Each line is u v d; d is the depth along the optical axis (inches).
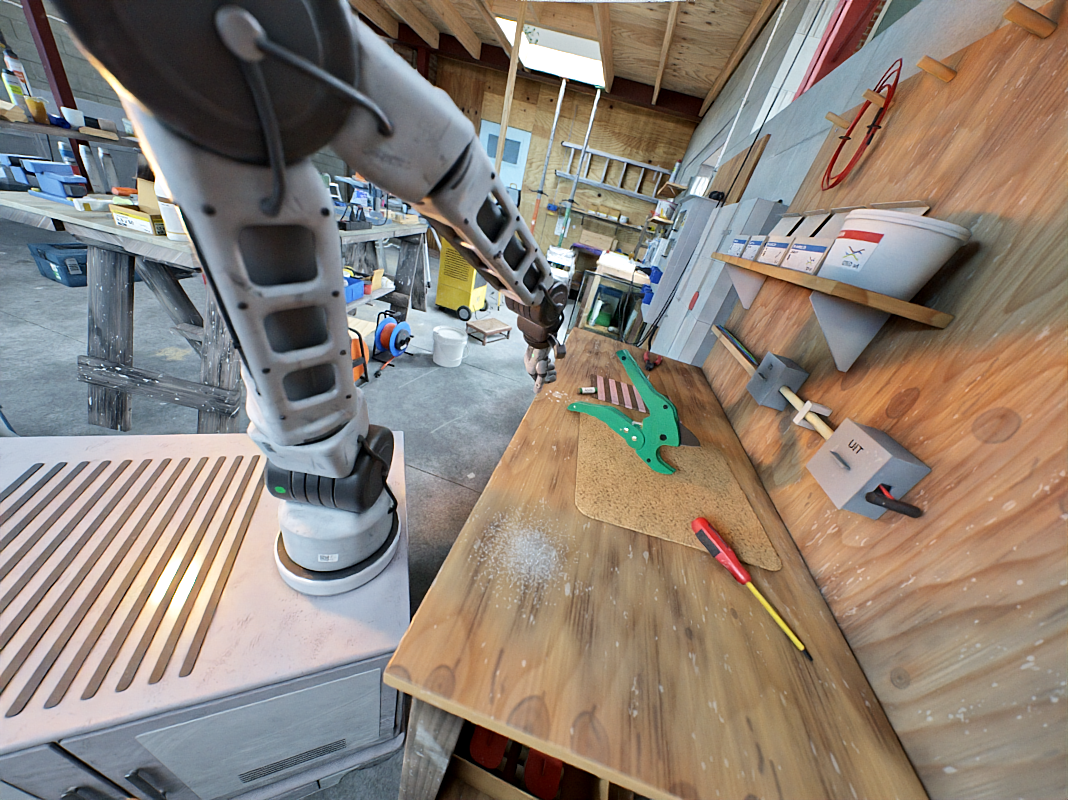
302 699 18.78
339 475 16.65
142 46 5.25
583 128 197.85
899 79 27.70
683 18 110.15
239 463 26.81
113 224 40.16
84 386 60.08
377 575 22.18
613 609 14.66
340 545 19.25
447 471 64.83
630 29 124.78
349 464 16.74
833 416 21.92
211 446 27.57
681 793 10.20
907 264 16.43
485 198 12.34
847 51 60.11
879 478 15.95
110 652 16.06
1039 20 16.16
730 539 20.02
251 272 9.27
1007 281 14.76
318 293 10.27
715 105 134.11
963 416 14.72
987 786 10.56
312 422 13.82
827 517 19.80
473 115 207.45
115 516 21.27
